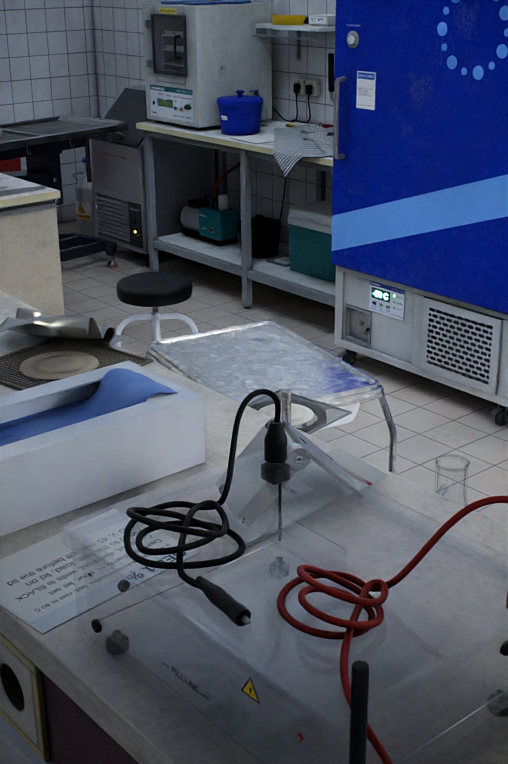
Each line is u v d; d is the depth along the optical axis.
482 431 4.296
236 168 6.635
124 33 7.198
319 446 1.009
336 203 4.695
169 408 0.934
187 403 0.946
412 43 4.148
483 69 3.924
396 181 4.390
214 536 0.648
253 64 5.890
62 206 7.712
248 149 5.408
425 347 4.523
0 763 1.267
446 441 4.210
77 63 7.468
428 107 4.166
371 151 4.457
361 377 2.758
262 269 5.732
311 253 5.546
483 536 0.850
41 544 0.844
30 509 0.869
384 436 4.259
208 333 3.081
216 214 6.127
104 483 0.911
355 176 4.564
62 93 7.459
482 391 4.353
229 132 5.652
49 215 4.412
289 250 5.679
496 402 4.310
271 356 2.909
